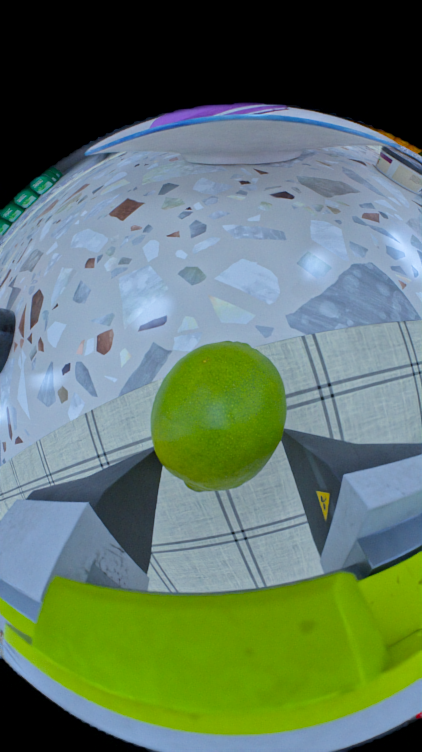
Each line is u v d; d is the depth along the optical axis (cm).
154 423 7.3
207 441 6.5
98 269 10.2
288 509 12.8
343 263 10.3
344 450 5.9
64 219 8.3
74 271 10.1
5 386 11.5
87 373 11.5
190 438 6.5
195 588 14.0
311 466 6.3
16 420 12.0
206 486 7.6
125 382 11.6
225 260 10.4
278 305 11.0
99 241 9.7
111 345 11.3
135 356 11.4
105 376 11.6
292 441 8.3
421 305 10.6
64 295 10.4
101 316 10.9
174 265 10.5
